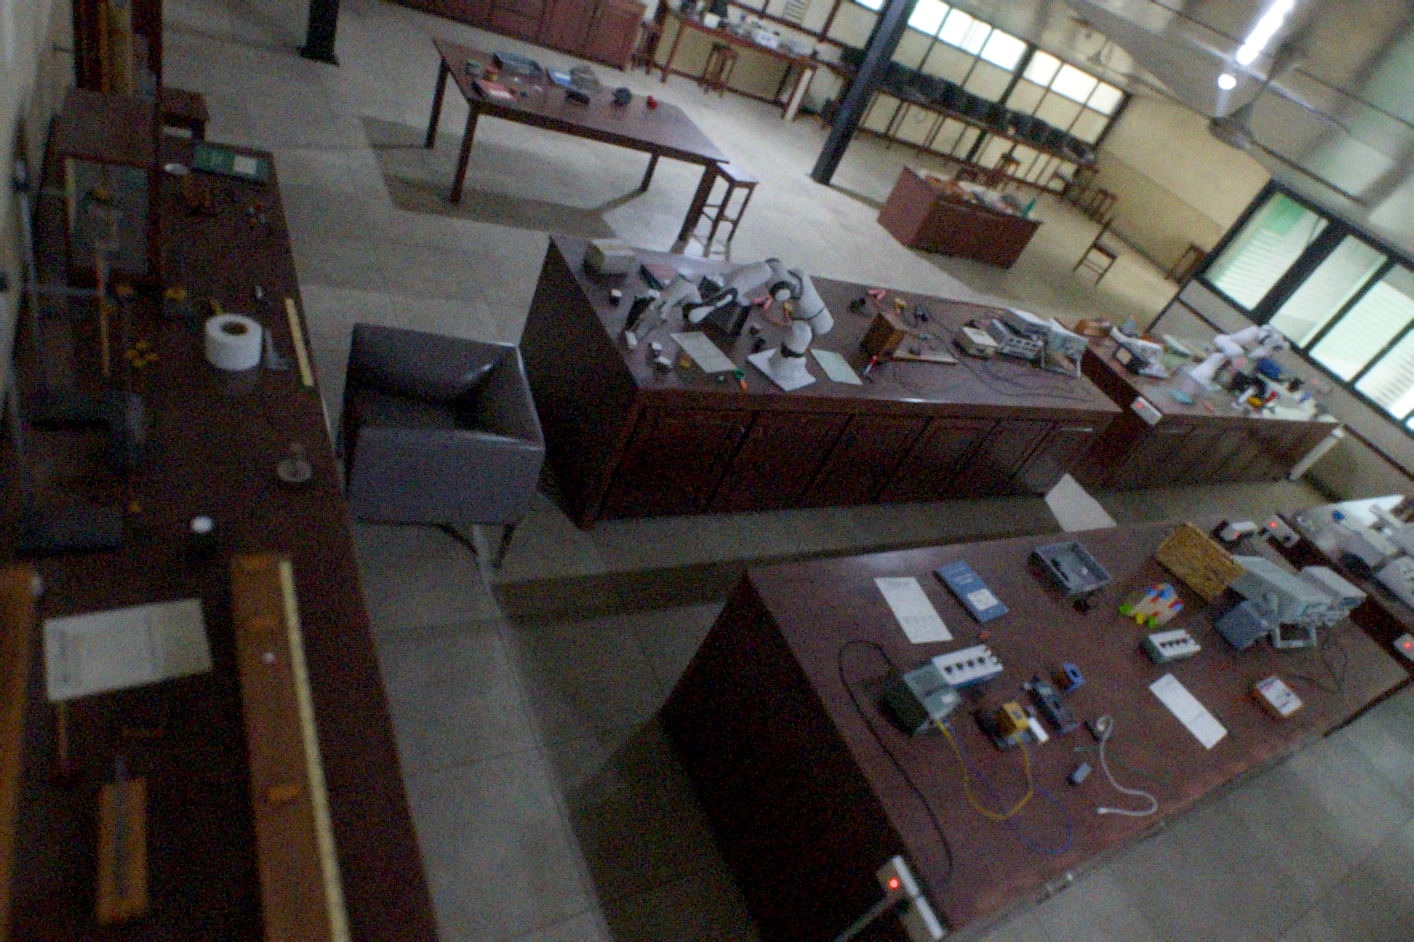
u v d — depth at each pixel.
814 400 4.022
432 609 3.247
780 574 2.865
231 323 2.563
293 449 2.249
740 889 2.886
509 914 2.521
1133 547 4.136
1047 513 6.005
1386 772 5.218
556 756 2.988
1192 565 4.022
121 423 2.035
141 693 1.694
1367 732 5.505
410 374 3.343
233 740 1.737
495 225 5.903
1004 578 3.428
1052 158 16.193
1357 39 2.101
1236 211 14.434
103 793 1.528
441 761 2.799
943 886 2.169
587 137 6.023
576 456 3.937
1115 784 2.740
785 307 4.576
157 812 1.580
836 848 2.469
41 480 2.005
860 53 12.373
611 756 3.079
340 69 6.912
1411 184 6.480
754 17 11.450
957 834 2.319
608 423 3.655
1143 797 2.751
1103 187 16.483
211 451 2.284
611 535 3.979
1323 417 8.004
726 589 4.020
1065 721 2.823
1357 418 8.820
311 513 2.265
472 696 3.033
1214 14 3.324
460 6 9.083
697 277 4.447
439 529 3.570
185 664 1.813
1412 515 6.630
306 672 1.808
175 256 2.849
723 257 7.159
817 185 10.118
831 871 2.489
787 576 2.872
